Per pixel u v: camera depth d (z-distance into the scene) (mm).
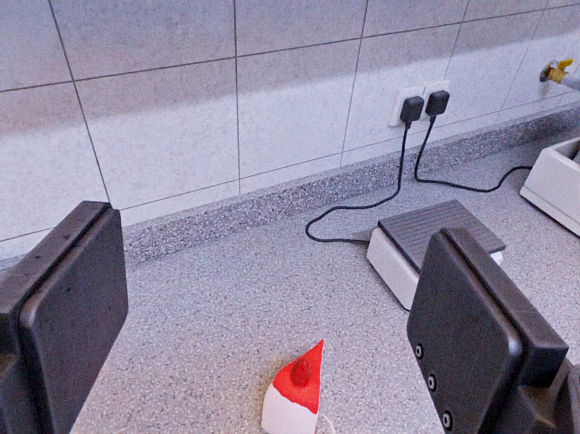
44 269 68
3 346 61
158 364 566
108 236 88
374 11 620
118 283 97
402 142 802
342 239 744
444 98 762
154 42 508
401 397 548
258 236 749
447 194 860
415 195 853
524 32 797
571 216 772
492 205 841
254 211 736
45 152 531
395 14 640
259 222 759
